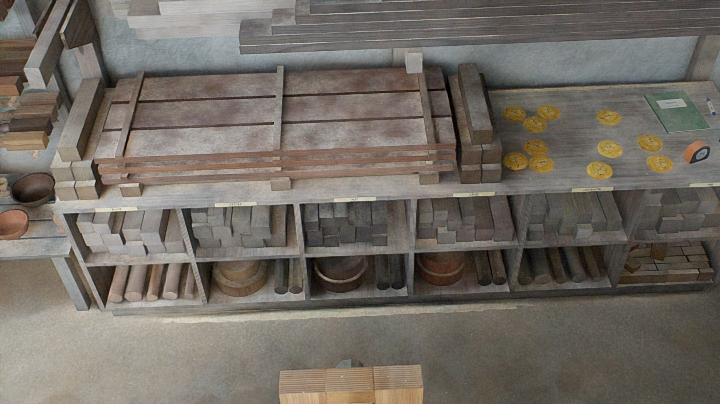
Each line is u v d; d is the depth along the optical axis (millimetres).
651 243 2790
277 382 2571
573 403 2488
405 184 2359
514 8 2043
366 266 2737
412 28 2077
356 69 2673
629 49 2653
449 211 2506
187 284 2735
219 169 2295
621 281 2713
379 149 2261
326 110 2380
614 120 2538
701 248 2774
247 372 2602
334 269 2652
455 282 2744
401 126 2315
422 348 2654
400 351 2647
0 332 2746
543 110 2584
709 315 2725
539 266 2720
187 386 2568
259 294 2732
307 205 2486
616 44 2636
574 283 2733
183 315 2781
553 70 2706
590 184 2339
